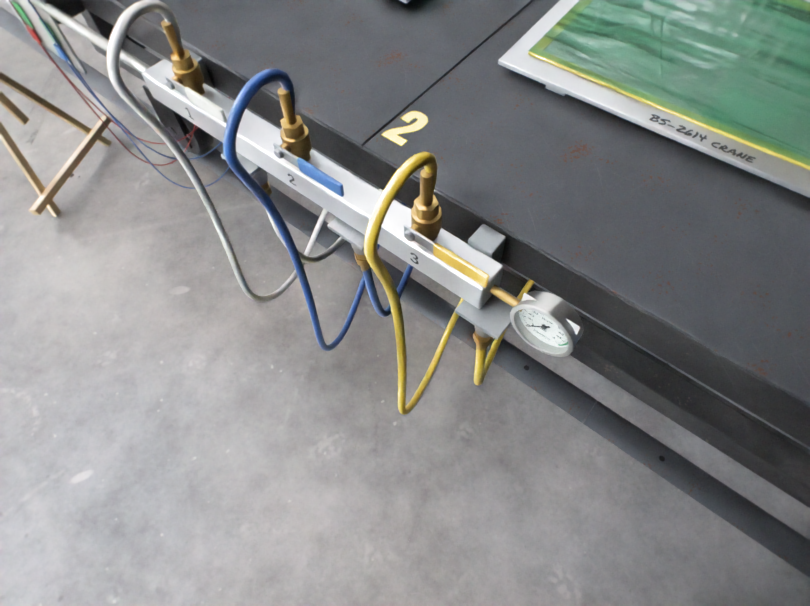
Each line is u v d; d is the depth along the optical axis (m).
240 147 0.623
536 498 1.006
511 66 0.612
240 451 1.055
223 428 1.078
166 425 1.083
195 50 0.667
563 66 0.604
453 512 0.994
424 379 0.955
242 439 1.067
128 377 1.136
